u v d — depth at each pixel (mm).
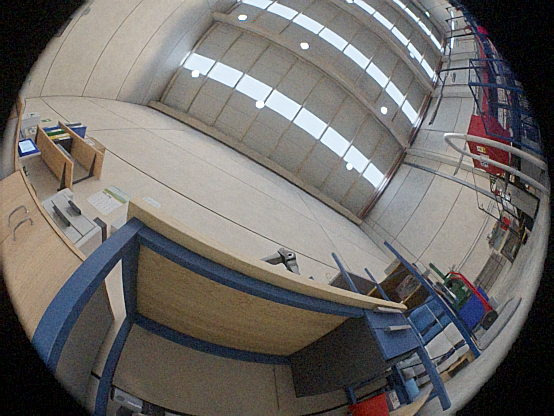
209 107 7825
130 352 387
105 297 373
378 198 10111
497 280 1603
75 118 1365
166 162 2403
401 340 474
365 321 554
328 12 5479
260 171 6613
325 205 9130
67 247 273
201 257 422
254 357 682
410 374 686
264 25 5989
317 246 3009
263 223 2584
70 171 658
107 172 1263
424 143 7725
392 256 6924
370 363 392
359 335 529
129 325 453
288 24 5886
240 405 420
